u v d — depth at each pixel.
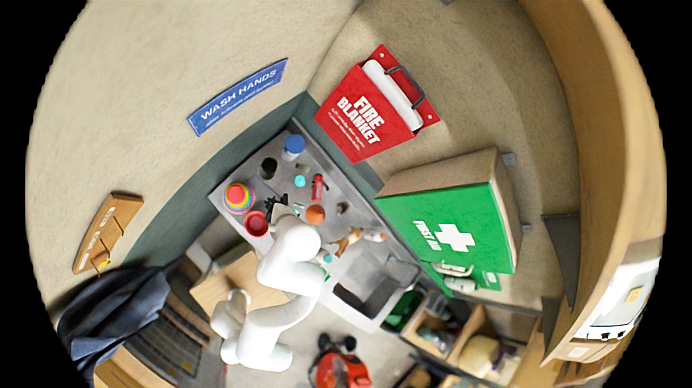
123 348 0.175
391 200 0.518
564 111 0.164
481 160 0.331
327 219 0.960
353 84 0.415
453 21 0.209
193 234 1.067
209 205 0.898
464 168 0.359
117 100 0.087
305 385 1.504
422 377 2.063
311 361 1.607
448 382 1.505
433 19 0.229
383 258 1.094
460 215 0.367
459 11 0.187
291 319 0.340
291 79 0.457
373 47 0.356
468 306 1.037
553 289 0.381
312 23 0.267
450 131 0.394
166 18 0.072
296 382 1.473
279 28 0.225
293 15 0.213
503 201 0.303
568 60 0.064
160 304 0.389
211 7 0.103
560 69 0.106
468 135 0.366
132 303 0.250
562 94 0.150
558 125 0.188
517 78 0.203
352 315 0.965
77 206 0.079
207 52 0.162
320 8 0.232
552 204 0.280
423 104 0.382
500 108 0.268
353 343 1.681
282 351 0.345
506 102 0.251
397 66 0.330
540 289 0.440
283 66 0.349
